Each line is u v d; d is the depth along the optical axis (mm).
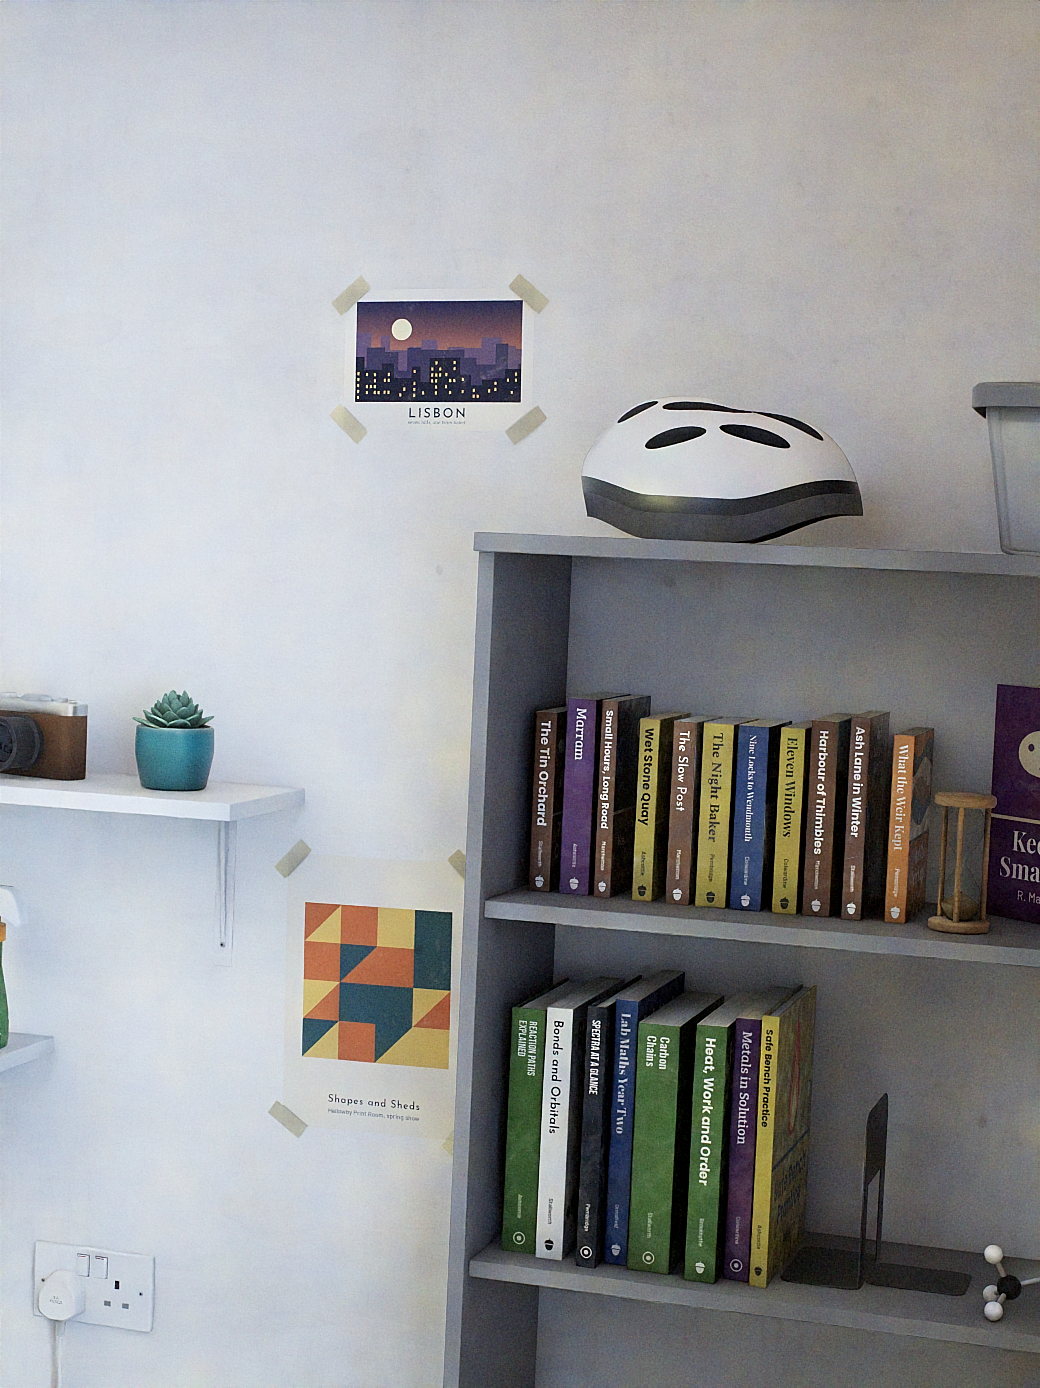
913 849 2313
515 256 2577
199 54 2672
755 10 2492
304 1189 2692
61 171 2726
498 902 2319
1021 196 2422
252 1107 2706
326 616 2656
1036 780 2324
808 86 2479
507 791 2374
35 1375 2799
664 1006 2404
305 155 2641
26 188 2740
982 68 2428
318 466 2651
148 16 2688
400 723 2636
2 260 2752
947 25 2436
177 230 2688
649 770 2355
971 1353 2451
